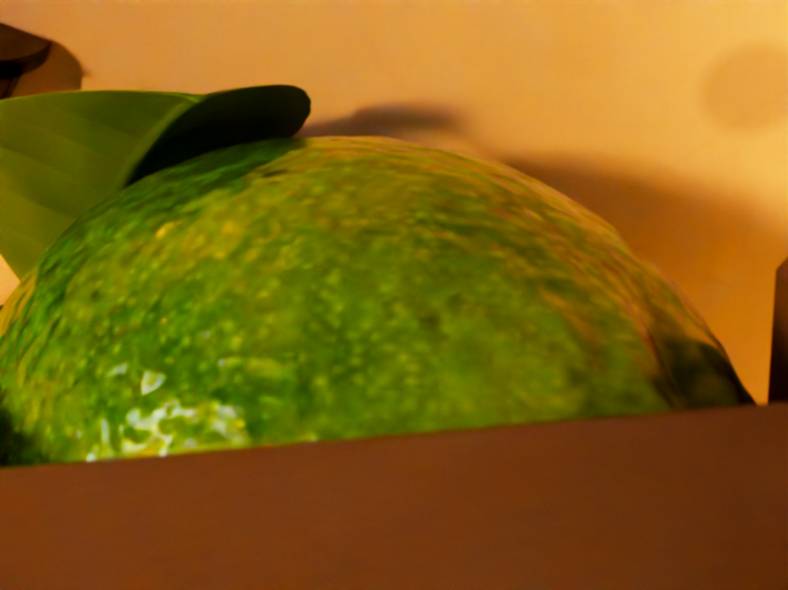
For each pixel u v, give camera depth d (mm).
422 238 81
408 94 112
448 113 112
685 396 82
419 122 114
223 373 79
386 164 89
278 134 115
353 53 111
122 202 96
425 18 107
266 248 83
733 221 113
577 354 77
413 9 107
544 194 90
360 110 114
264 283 81
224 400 79
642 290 85
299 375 77
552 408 75
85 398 85
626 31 104
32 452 88
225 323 81
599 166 112
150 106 97
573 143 111
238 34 112
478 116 112
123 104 97
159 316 84
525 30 106
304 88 114
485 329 77
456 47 108
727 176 110
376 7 108
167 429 80
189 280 84
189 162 98
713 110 107
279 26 111
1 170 111
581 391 76
